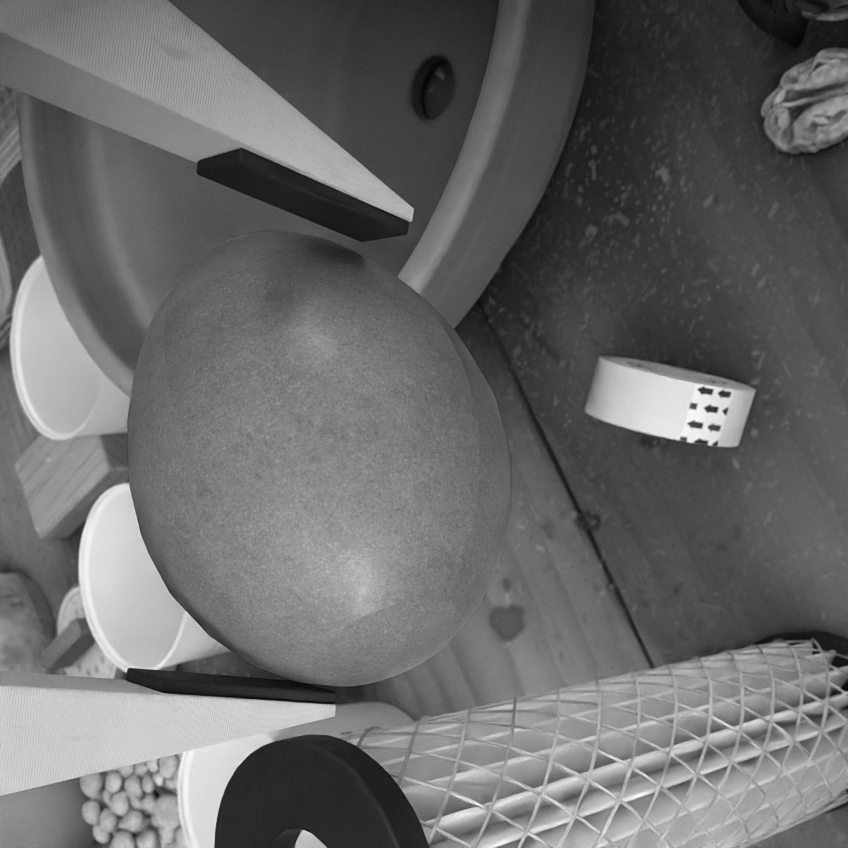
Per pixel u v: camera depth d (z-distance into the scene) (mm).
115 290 530
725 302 430
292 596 164
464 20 486
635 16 441
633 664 477
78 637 671
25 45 135
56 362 634
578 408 481
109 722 158
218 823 282
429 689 561
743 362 428
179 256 540
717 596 447
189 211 546
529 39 336
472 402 169
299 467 159
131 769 644
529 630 513
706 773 323
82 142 538
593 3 387
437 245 363
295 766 259
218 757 564
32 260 743
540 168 365
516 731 290
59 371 635
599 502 479
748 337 425
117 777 655
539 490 500
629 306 458
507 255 497
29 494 762
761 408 425
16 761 149
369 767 249
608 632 484
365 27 525
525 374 497
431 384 164
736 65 416
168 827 628
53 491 740
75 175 536
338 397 159
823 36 393
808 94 391
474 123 346
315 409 159
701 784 335
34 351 625
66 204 532
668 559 460
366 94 530
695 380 406
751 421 428
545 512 499
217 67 151
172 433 168
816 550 417
